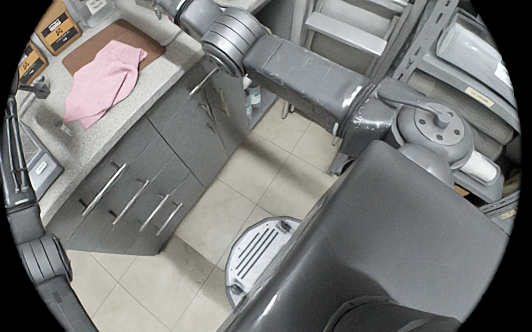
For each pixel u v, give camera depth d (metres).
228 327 0.163
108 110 0.543
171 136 0.767
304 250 0.153
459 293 0.135
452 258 0.146
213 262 1.199
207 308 1.105
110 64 0.548
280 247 0.995
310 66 0.292
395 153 0.181
